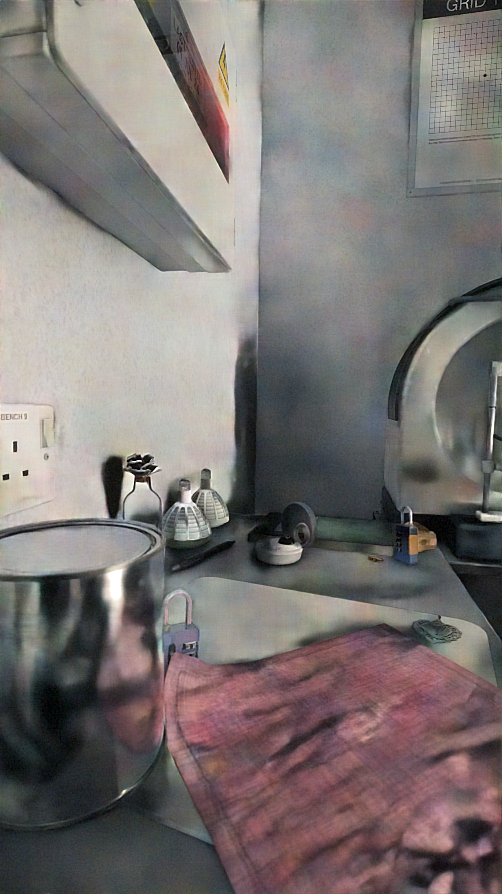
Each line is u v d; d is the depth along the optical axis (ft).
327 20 4.772
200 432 3.209
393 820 0.741
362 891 0.632
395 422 3.733
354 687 1.091
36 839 0.715
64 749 0.715
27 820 0.717
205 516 2.270
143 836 0.723
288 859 0.675
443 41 4.568
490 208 4.636
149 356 2.327
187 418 2.930
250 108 4.420
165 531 2.159
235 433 4.266
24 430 1.215
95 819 0.751
